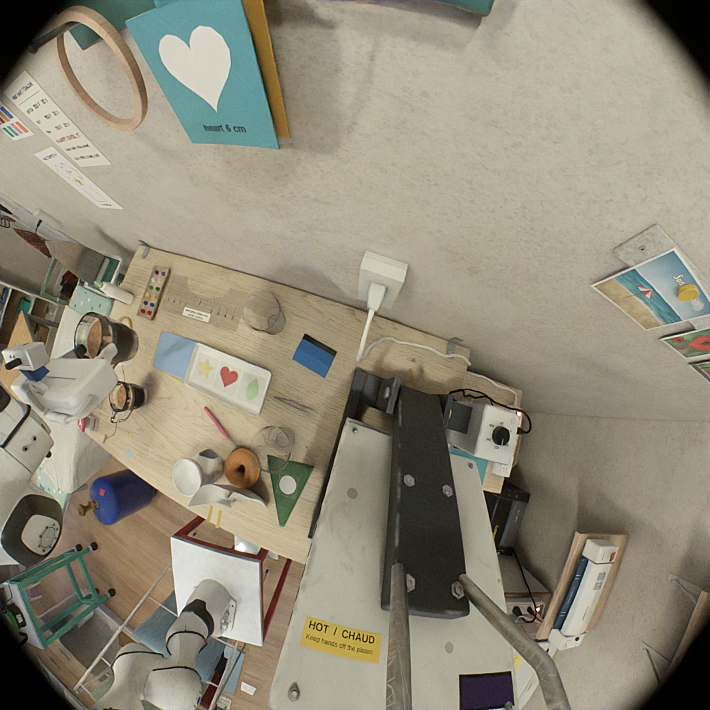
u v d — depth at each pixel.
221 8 0.061
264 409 0.549
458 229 0.237
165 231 0.475
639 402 0.435
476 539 0.227
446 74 0.105
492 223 0.209
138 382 0.548
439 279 0.346
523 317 0.347
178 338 0.569
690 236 0.093
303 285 0.568
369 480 0.268
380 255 0.338
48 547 0.129
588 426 0.780
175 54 0.081
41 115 0.128
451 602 0.147
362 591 0.169
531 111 0.103
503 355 0.544
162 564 1.202
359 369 0.570
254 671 1.078
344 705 0.095
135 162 0.245
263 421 0.544
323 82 0.132
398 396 0.373
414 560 0.174
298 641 0.126
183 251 0.582
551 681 0.060
